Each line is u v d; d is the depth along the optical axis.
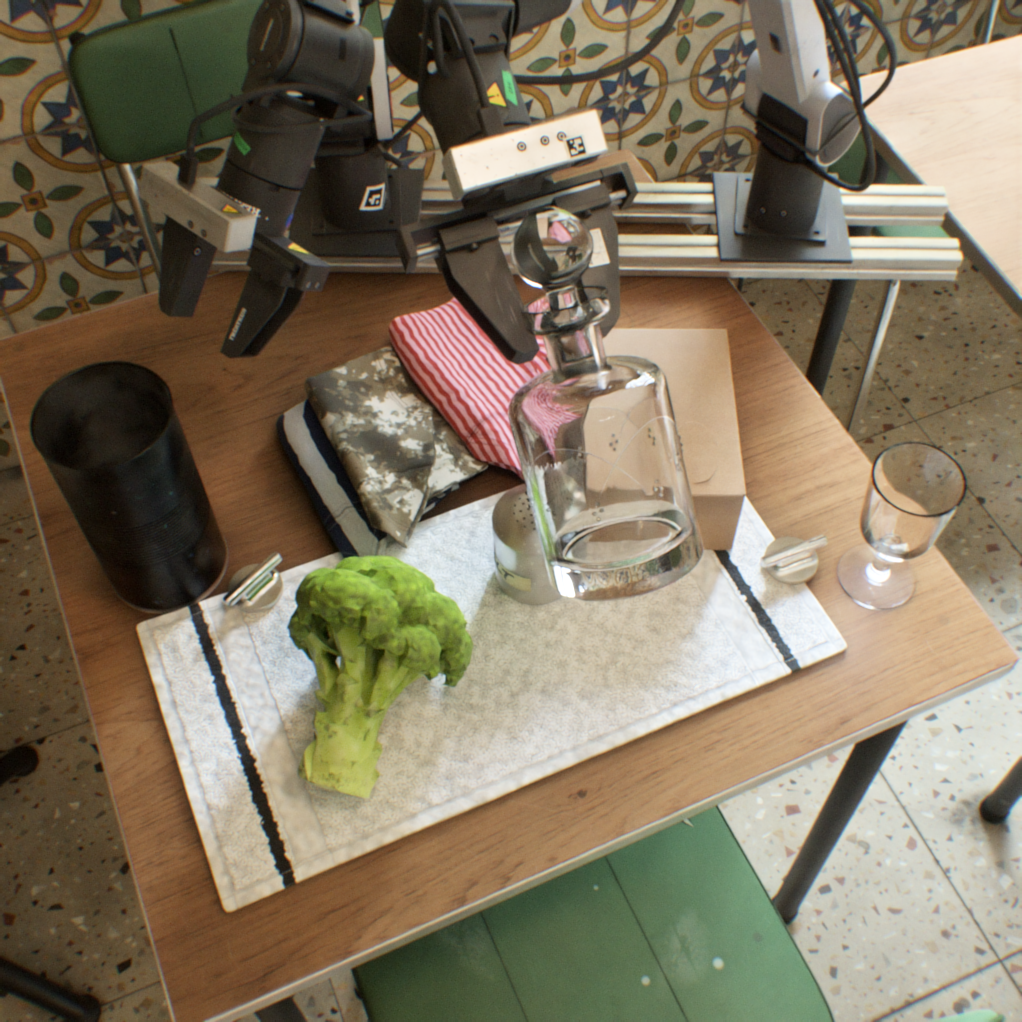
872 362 1.838
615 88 1.932
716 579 1.028
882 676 0.980
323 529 1.066
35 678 1.820
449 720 0.956
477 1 0.719
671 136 2.061
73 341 1.196
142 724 0.962
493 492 1.087
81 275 1.802
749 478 1.093
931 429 2.072
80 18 1.508
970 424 2.078
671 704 0.962
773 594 1.019
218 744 0.947
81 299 1.835
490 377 1.130
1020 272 1.237
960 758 1.734
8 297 1.781
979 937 1.592
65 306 1.833
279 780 0.930
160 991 1.564
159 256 1.602
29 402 1.152
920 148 1.347
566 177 1.326
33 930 1.609
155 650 0.994
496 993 1.124
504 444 1.081
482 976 1.132
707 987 1.125
